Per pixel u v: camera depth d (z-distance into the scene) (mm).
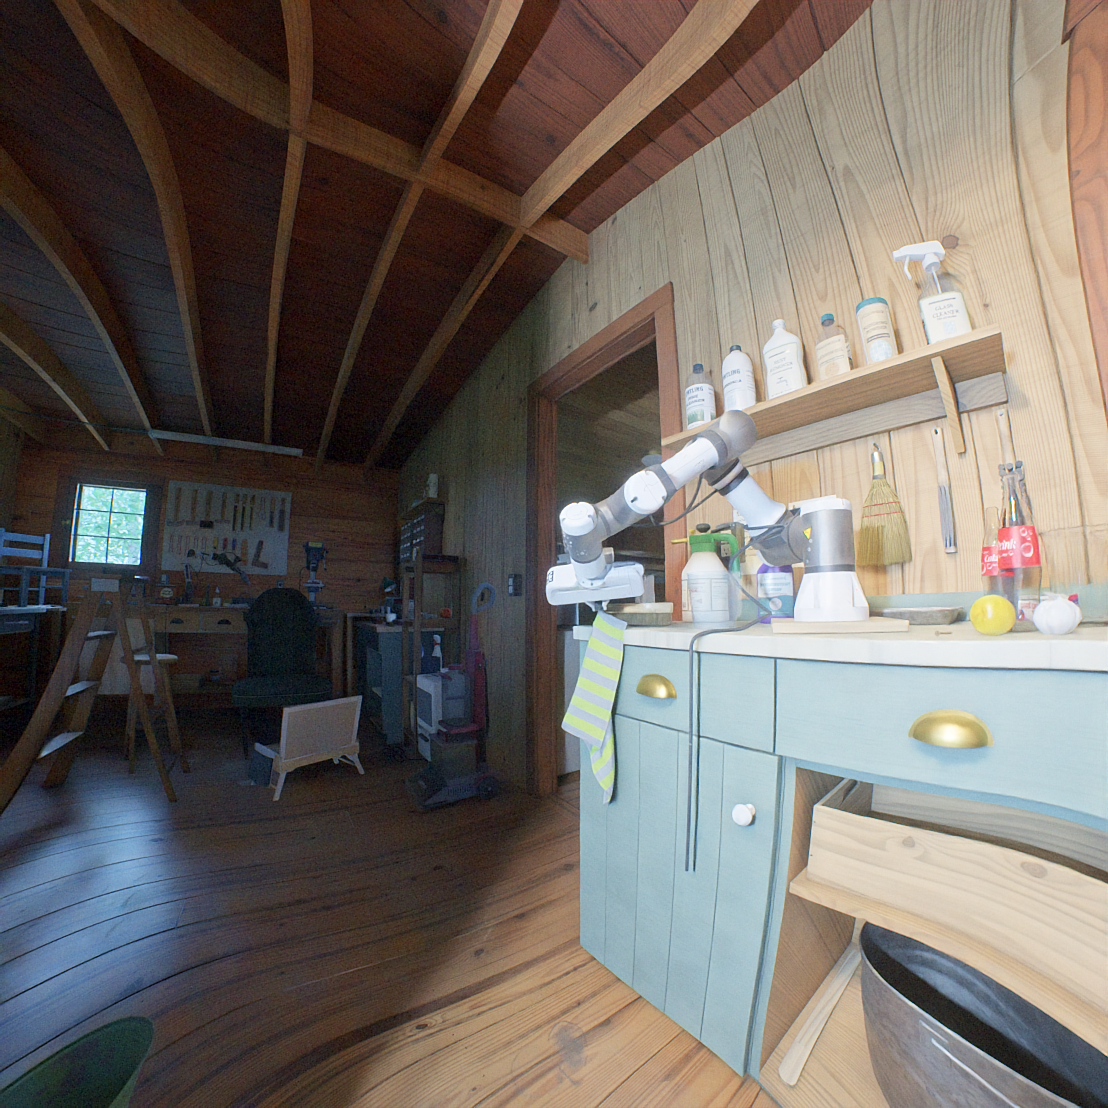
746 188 1179
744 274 1205
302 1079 591
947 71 724
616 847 862
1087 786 304
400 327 2408
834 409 935
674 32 925
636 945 788
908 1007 449
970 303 716
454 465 3101
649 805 798
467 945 1005
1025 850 517
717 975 623
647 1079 607
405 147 1336
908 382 774
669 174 1458
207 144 1196
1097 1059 429
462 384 3068
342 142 1191
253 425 3205
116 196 1307
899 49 792
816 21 877
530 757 2041
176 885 1039
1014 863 369
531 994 837
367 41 973
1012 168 642
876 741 488
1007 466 628
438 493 3357
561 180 1394
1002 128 655
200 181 1305
